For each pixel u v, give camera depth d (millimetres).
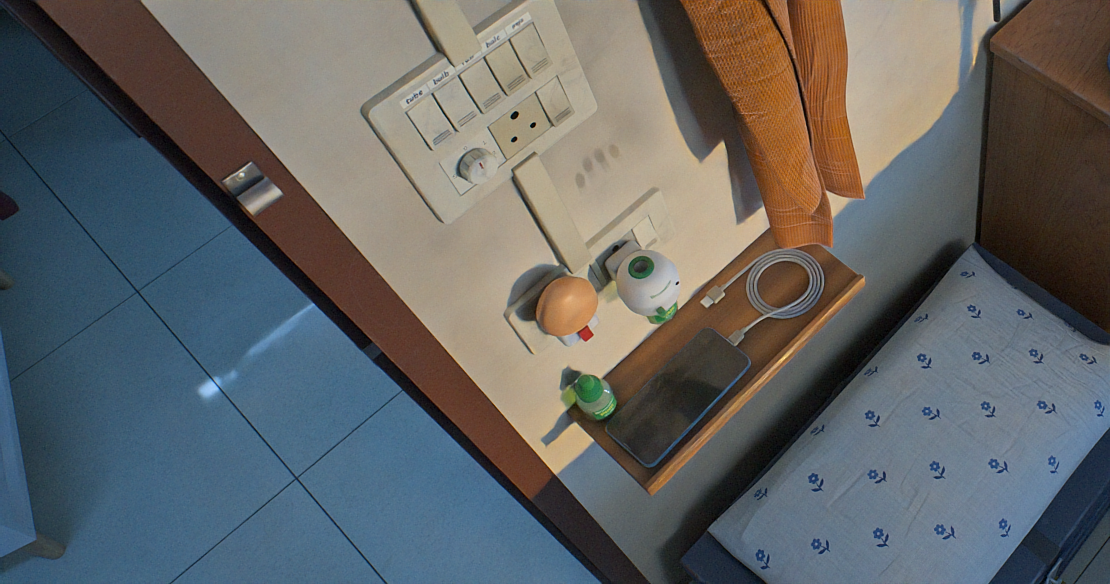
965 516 1464
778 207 1164
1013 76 1506
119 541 1907
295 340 2119
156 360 2099
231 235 2254
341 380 2072
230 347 2112
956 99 1530
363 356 2099
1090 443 1574
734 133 1129
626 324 1175
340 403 2046
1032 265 1849
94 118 2427
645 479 1135
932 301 1683
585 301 991
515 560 1882
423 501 1941
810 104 1122
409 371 939
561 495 1280
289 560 1886
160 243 2245
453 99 791
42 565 1886
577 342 1119
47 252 2236
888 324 1843
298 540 1905
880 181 1485
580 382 1119
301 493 1951
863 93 1302
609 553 1480
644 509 1486
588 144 954
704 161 1114
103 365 2094
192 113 650
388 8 715
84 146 2385
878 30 1244
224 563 1884
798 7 995
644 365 1207
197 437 2012
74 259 2226
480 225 903
